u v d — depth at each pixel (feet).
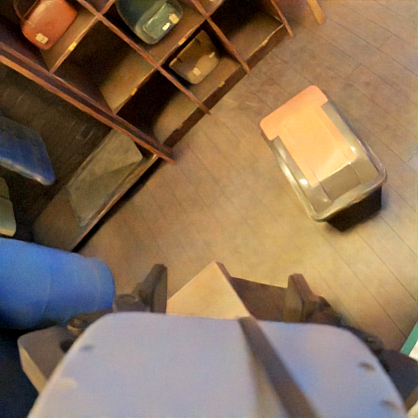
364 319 4.355
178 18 5.078
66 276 5.799
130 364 0.297
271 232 5.362
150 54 5.372
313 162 3.557
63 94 4.512
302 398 0.226
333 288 4.674
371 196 3.795
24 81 5.611
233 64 6.090
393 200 4.528
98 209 6.930
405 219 4.387
